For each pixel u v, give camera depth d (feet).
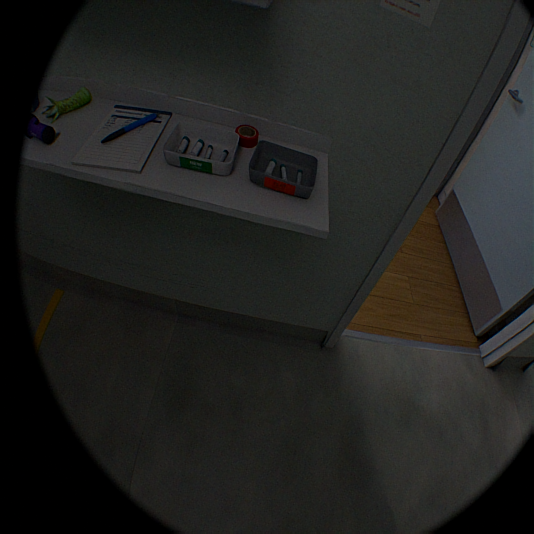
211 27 1.527
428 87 1.672
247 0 1.136
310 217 1.545
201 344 3.820
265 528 2.649
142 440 2.886
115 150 1.471
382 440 3.562
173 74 1.719
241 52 1.619
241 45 1.592
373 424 3.679
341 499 3.010
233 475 2.934
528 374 4.737
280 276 3.137
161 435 2.987
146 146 1.555
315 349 4.196
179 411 3.215
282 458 3.178
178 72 1.710
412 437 3.659
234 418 3.338
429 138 1.904
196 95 1.811
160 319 3.877
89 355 3.271
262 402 3.547
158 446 2.903
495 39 1.426
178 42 1.585
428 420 3.860
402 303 5.165
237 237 2.741
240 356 3.858
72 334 3.349
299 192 1.579
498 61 1.482
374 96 1.745
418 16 1.413
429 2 1.357
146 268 3.241
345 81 1.697
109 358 3.338
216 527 2.530
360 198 2.308
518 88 4.802
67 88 1.740
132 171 1.417
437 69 1.593
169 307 3.837
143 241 2.897
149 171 1.461
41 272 3.636
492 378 4.540
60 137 1.452
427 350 4.640
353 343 4.413
